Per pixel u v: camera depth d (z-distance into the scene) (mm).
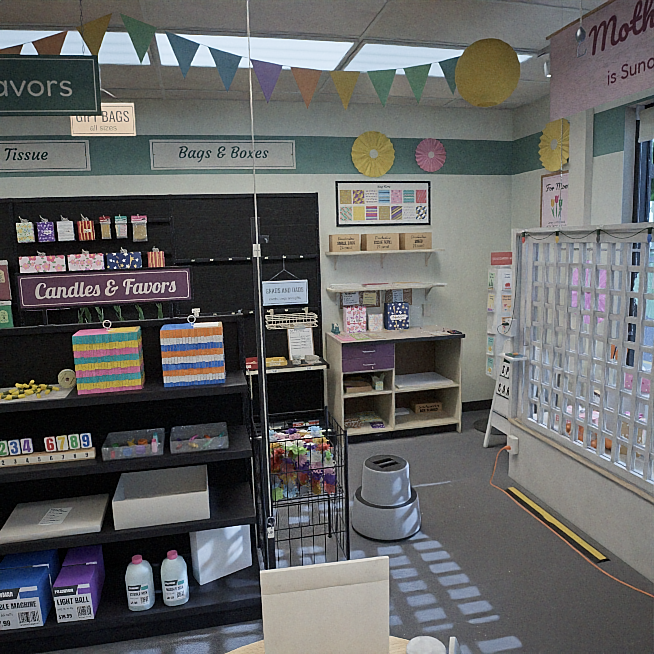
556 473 3270
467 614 2398
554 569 2702
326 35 3051
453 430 4775
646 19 2053
